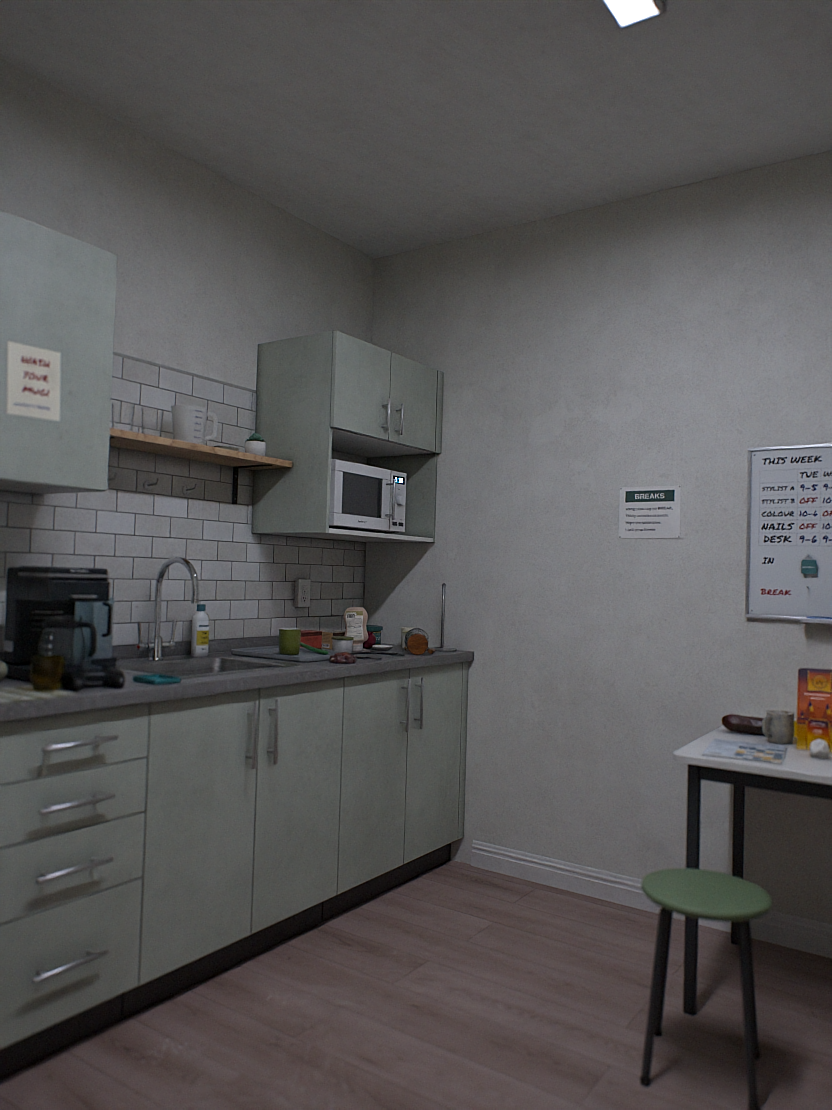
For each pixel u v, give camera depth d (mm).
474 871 3509
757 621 2979
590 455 3366
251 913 2584
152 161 2975
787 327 2965
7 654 2341
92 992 2126
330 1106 1936
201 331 3163
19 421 2223
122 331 2877
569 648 3380
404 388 3530
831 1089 2060
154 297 2986
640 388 3260
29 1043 2055
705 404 3116
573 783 3345
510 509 3561
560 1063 2136
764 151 2933
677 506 3155
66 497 2699
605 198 3330
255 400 3385
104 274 2431
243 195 3335
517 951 2769
